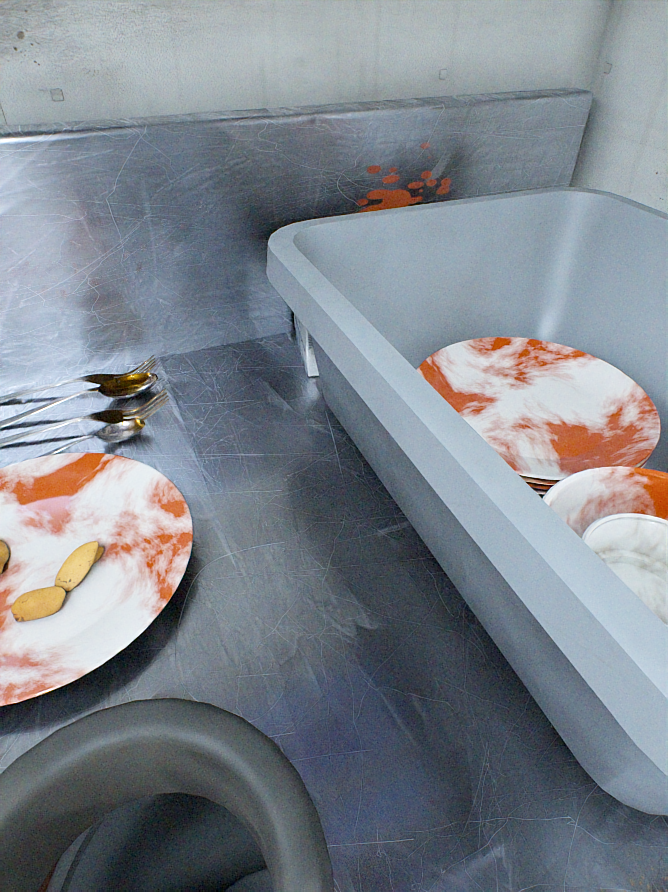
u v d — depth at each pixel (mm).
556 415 540
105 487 482
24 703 352
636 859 294
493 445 505
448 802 313
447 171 666
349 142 600
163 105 549
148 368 619
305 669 371
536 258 637
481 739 338
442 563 415
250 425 566
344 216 538
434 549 421
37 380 620
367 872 288
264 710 350
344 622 398
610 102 699
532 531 241
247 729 320
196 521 468
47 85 505
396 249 563
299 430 561
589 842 299
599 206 602
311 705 353
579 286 641
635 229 570
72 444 523
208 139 545
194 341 667
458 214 571
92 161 517
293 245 481
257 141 563
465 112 631
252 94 574
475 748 334
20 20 473
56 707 350
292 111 567
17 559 429
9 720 344
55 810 312
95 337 617
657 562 389
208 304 646
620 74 678
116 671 368
